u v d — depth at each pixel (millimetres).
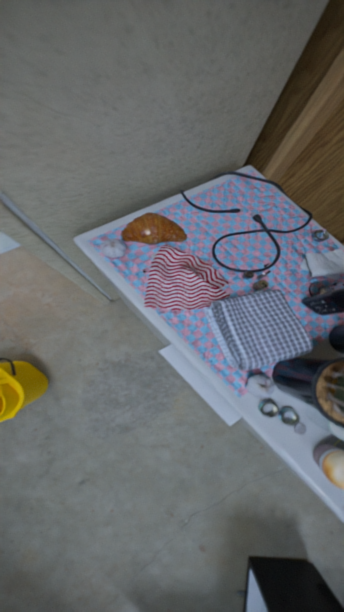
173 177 478
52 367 1135
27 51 200
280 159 569
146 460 1075
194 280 401
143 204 513
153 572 972
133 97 284
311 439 374
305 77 477
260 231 452
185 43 258
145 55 249
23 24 185
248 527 1050
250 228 465
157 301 403
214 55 287
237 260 442
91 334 1195
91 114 277
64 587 930
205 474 1086
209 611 959
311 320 426
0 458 1018
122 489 1036
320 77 460
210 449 1116
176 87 301
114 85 260
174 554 996
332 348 418
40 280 1240
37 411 1080
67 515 991
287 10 283
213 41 272
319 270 433
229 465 1107
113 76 252
